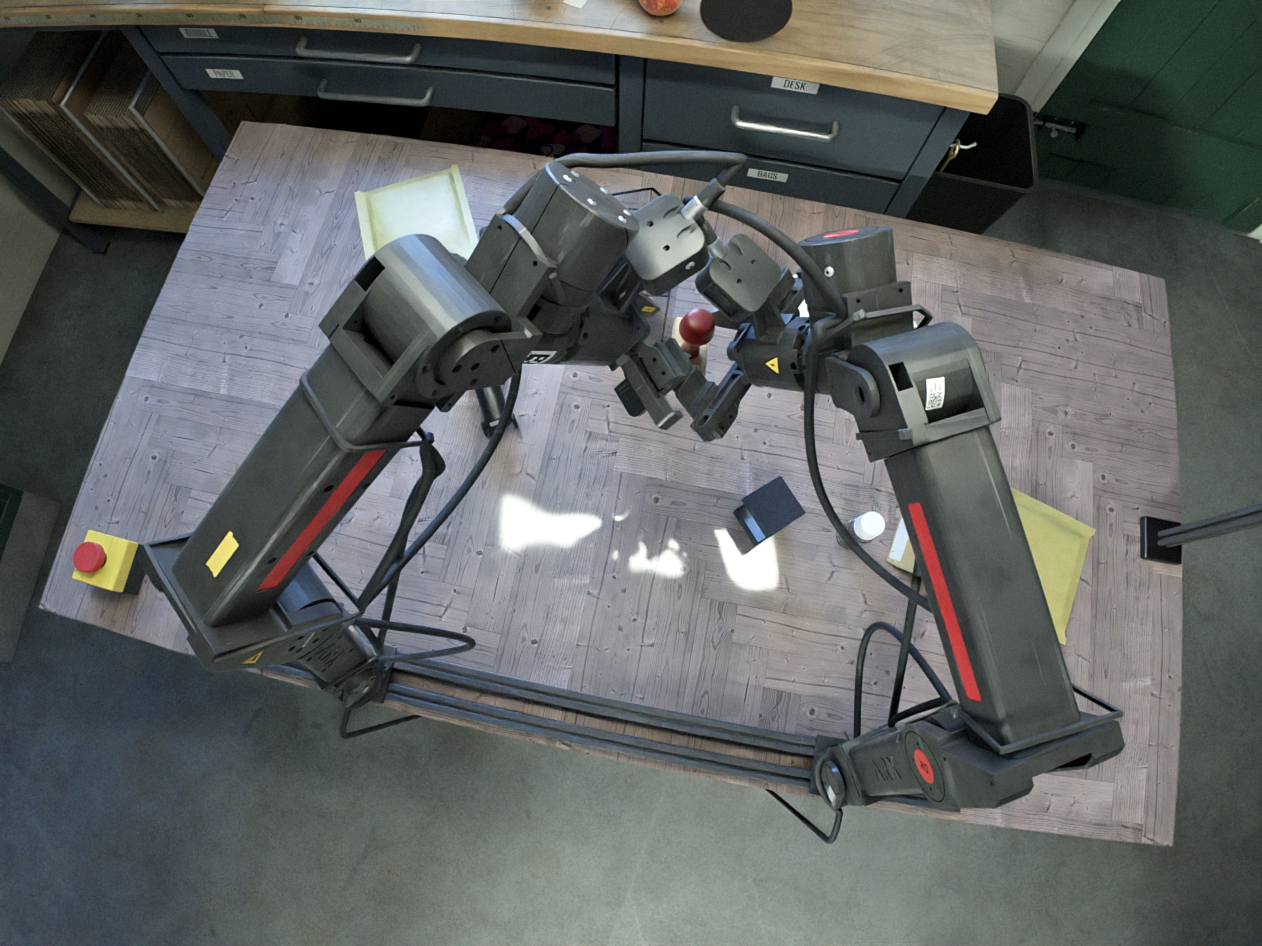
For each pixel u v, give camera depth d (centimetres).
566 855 140.0
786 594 83.2
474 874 138.8
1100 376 91.4
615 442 88.9
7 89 129.0
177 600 36.5
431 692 79.3
